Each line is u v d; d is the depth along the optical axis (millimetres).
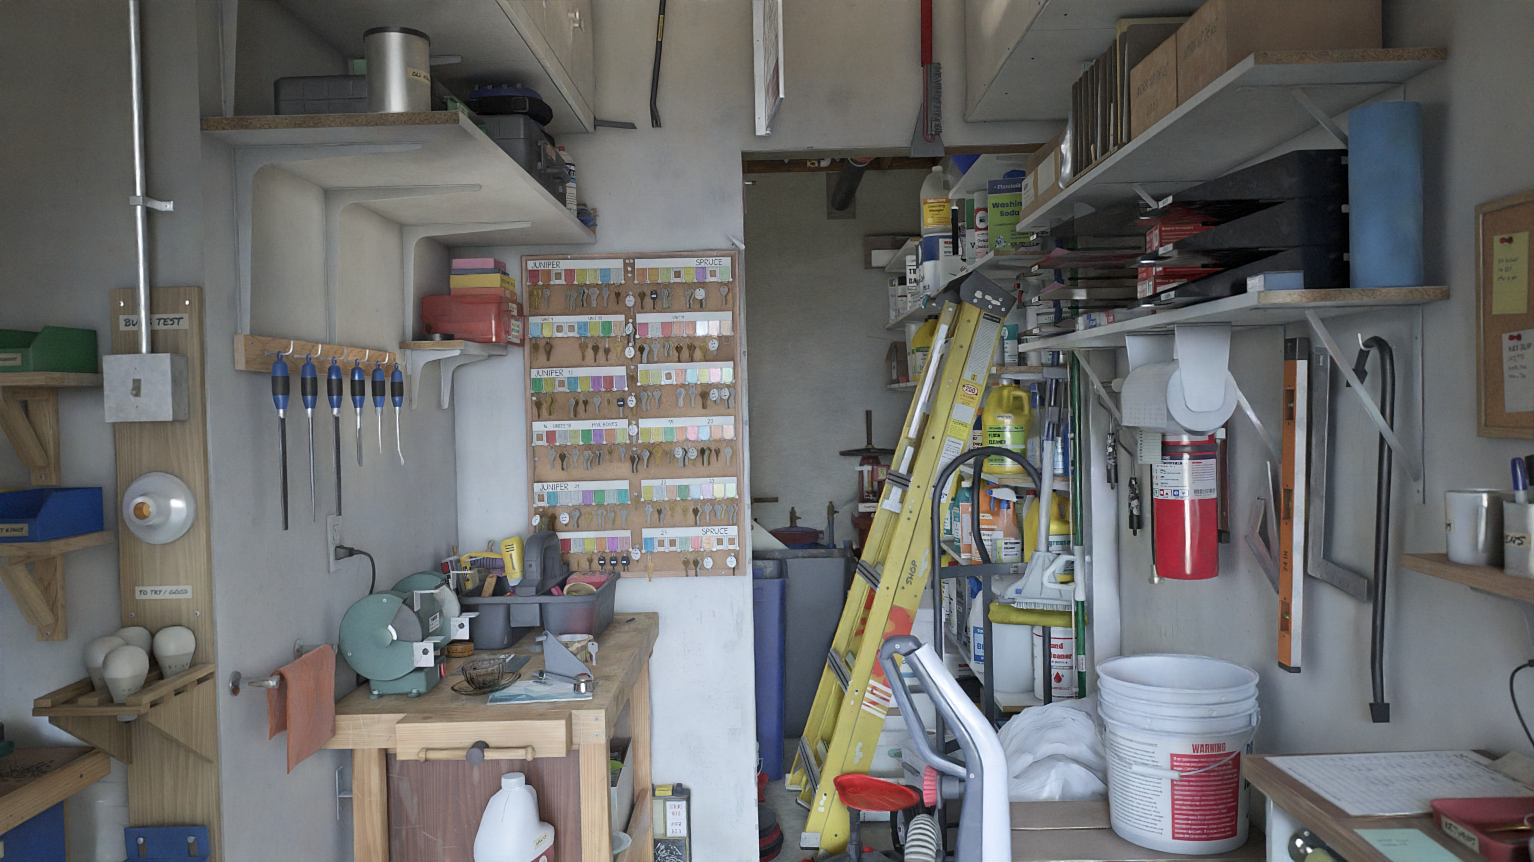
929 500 3496
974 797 1738
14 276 1862
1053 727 2671
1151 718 2189
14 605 1874
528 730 2173
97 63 1853
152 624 1854
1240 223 1778
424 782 2424
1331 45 1774
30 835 1676
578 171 3264
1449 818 1264
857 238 6775
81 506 1805
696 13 3251
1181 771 2172
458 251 3273
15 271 1862
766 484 6813
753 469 6812
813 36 3248
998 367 3442
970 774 1738
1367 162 1664
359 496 2520
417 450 2934
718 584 3286
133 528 1832
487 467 3286
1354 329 1910
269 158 1971
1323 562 1999
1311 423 2072
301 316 2234
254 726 1994
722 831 3301
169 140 1854
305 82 1979
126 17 1800
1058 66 2709
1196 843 2178
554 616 2793
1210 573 2424
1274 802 1563
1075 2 2268
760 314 6791
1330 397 1998
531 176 2396
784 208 6776
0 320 1864
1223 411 2061
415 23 2291
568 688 2393
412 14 2238
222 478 1901
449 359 3168
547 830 2234
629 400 3262
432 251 3105
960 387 3516
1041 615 3327
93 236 1859
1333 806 1369
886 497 3896
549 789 2421
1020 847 2237
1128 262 2016
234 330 1955
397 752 2176
